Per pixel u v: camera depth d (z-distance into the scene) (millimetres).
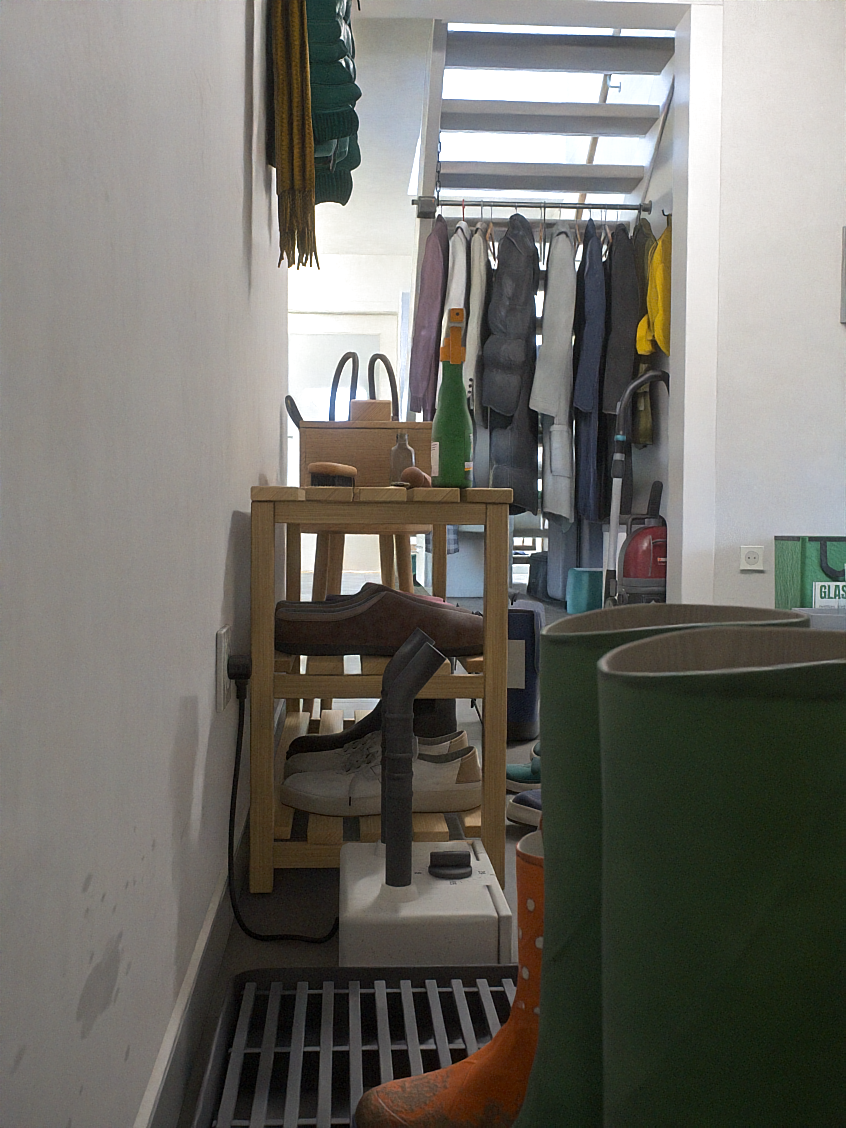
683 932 401
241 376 1508
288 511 1425
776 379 4123
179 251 940
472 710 2788
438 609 1519
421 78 5332
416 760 1533
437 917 1142
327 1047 944
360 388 9146
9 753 470
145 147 779
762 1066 393
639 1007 415
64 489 560
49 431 531
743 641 494
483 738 1453
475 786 1547
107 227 656
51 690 537
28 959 501
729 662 495
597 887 536
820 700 383
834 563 3872
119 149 690
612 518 4671
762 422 4126
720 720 390
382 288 9002
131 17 725
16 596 479
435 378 5053
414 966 1091
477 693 1446
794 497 4142
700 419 4098
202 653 1110
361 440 1901
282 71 1619
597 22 4205
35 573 508
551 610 5703
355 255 8981
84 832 608
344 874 1269
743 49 4075
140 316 764
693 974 399
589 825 535
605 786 435
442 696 1444
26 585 494
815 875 387
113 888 686
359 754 1652
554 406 4979
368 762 1540
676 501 4185
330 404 2561
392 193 7256
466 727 2565
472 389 5047
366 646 1493
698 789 395
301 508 1425
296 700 2302
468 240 5153
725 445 4122
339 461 1902
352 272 8985
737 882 391
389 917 1140
